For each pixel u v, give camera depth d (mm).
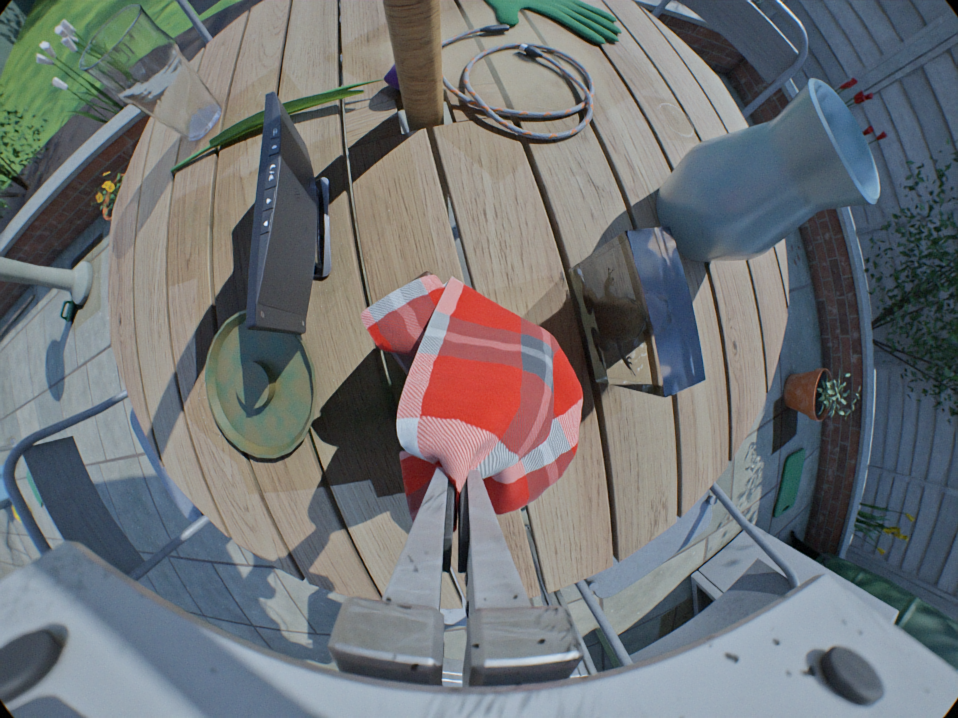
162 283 221
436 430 93
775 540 863
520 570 255
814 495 1145
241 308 232
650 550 552
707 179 166
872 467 994
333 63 226
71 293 721
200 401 230
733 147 136
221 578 922
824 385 839
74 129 554
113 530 289
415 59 154
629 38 248
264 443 233
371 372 242
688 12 652
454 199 242
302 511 241
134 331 220
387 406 244
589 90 241
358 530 245
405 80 179
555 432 167
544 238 248
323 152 232
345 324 239
